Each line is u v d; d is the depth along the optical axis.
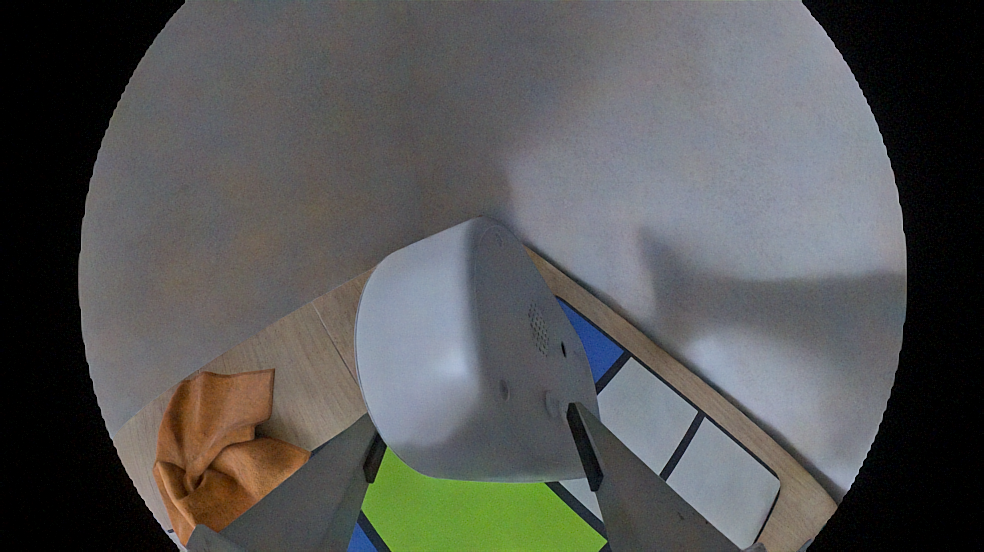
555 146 0.313
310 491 0.051
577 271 0.380
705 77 0.171
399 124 0.488
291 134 0.373
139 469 0.137
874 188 0.095
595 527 0.185
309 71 0.336
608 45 0.212
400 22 0.373
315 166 0.429
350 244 0.562
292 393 0.247
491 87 0.335
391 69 0.416
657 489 0.057
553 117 0.296
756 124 0.160
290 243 0.470
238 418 0.218
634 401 0.258
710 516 0.179
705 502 0.189
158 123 0.216
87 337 0.179
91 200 0.145
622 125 0.245
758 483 0.191
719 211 0.214
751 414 0.256
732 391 0.269
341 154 0.449
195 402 0.215
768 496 0.179
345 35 0.336
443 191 0.534
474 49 0.320
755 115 0.157
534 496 0.204
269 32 0.262
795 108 0.130
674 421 0.243
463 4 0.291
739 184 0.191
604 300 0.366
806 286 0.174
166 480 0.127
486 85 0.338
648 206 0.265
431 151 0.502
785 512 0.161
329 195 0.475
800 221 0.162
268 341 0.282
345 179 0.480
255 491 0.172
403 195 0.584
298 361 0.271
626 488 0.058
